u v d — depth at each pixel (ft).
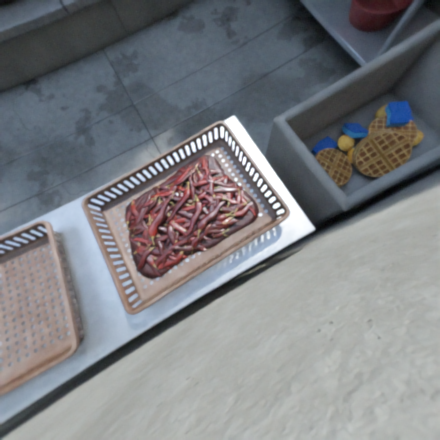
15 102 5.029
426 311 0.276
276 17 5.028
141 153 4.435
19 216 4.279
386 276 0.426
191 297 1.658
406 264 0.434
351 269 0.579
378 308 0.332
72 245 1.861
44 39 4.711
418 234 0.579
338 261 0.739
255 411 0.268
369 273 0.485
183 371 0.557
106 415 0.615
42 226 1.770
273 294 0.795
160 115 4.640
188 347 0.769
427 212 0.767
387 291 0.368
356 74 2.440
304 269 0.928
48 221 1.940
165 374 0.628
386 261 0.503
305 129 2.875
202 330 0.910
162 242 1.732
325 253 1.029
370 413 0.193
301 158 2.278
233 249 1.548
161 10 5.212
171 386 0.510
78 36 4.894
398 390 0.199
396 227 0.781
